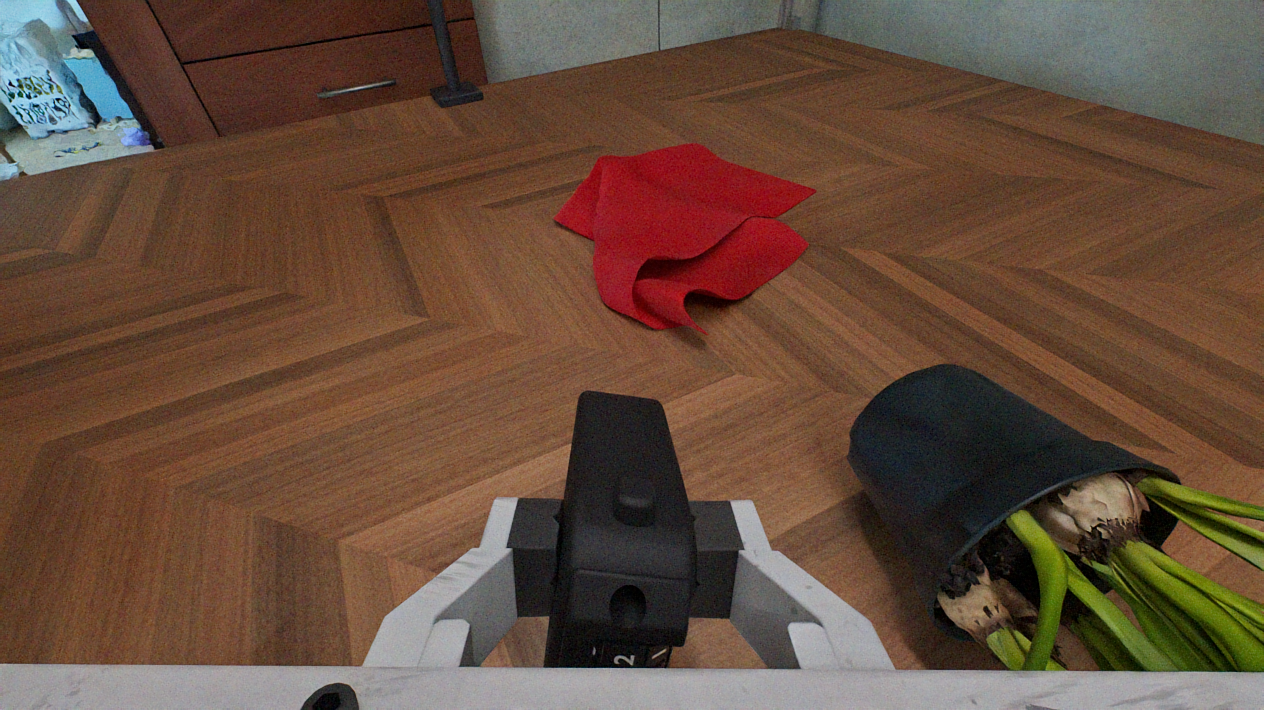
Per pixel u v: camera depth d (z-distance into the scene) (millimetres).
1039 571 144
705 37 1548
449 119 697
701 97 702
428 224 487
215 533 263
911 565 193
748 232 419
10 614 239
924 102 640
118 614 236
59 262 475
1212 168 477
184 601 238
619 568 96
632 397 158
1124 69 1061
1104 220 424
